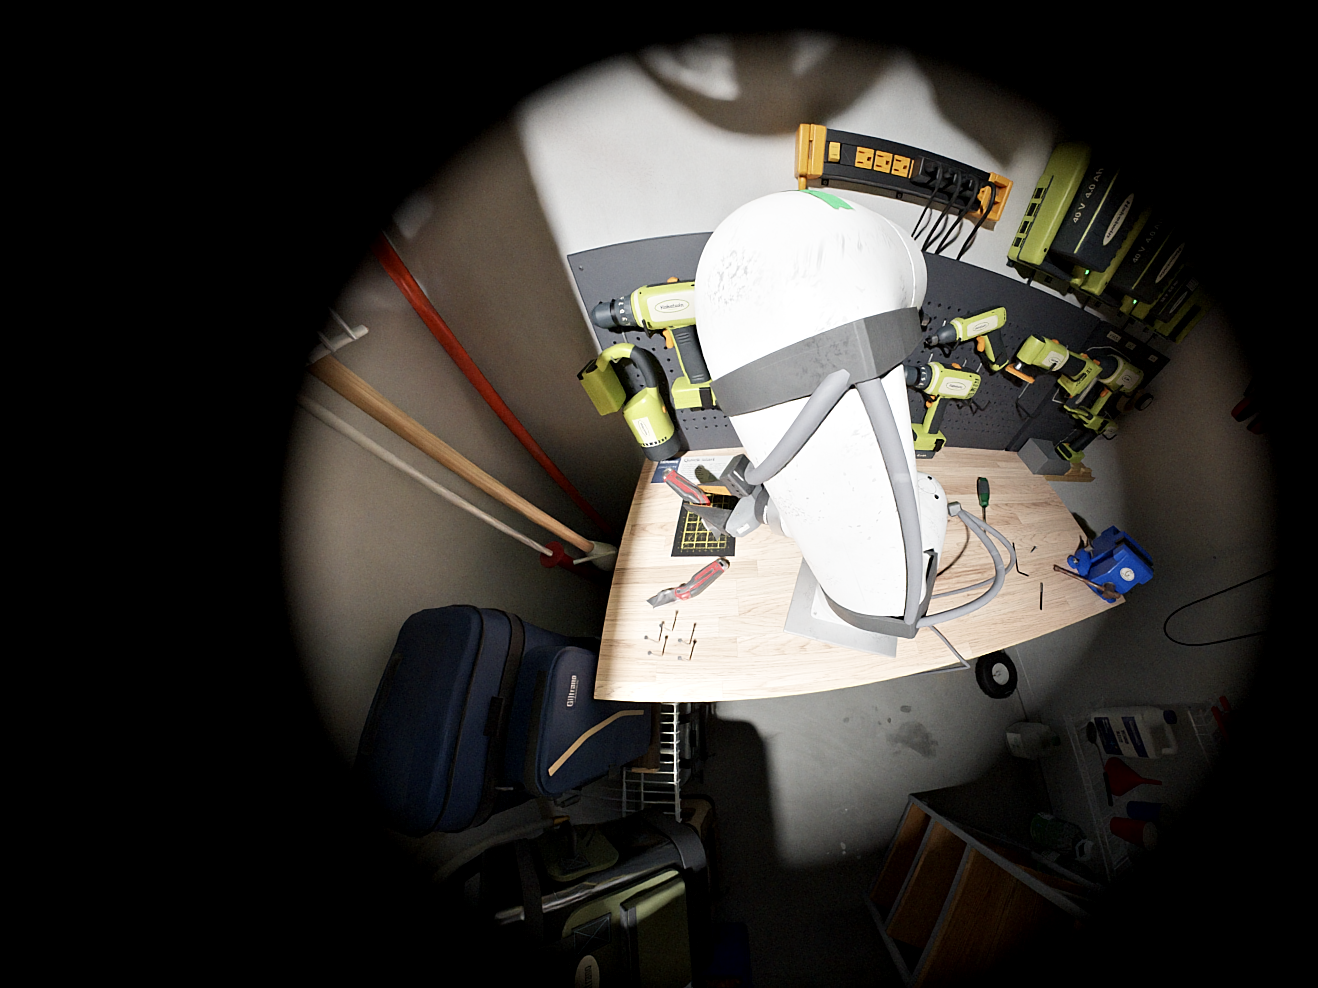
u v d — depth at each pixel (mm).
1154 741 399
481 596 423
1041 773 841
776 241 51
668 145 199
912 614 135
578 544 449
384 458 156
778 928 564
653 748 515
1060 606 450
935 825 636
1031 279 343
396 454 254
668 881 258
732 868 696
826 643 417
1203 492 388
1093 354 439
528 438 500
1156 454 507
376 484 226
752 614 443
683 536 520
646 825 368
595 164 198
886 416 67
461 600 373
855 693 1119
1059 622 430
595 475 740
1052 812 729
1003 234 296
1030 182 218
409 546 280
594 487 783
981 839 583
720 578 477
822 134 190
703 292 67
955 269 338
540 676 274
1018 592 471
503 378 429
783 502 122
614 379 437
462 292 270
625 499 856
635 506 563
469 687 201
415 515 292
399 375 239
